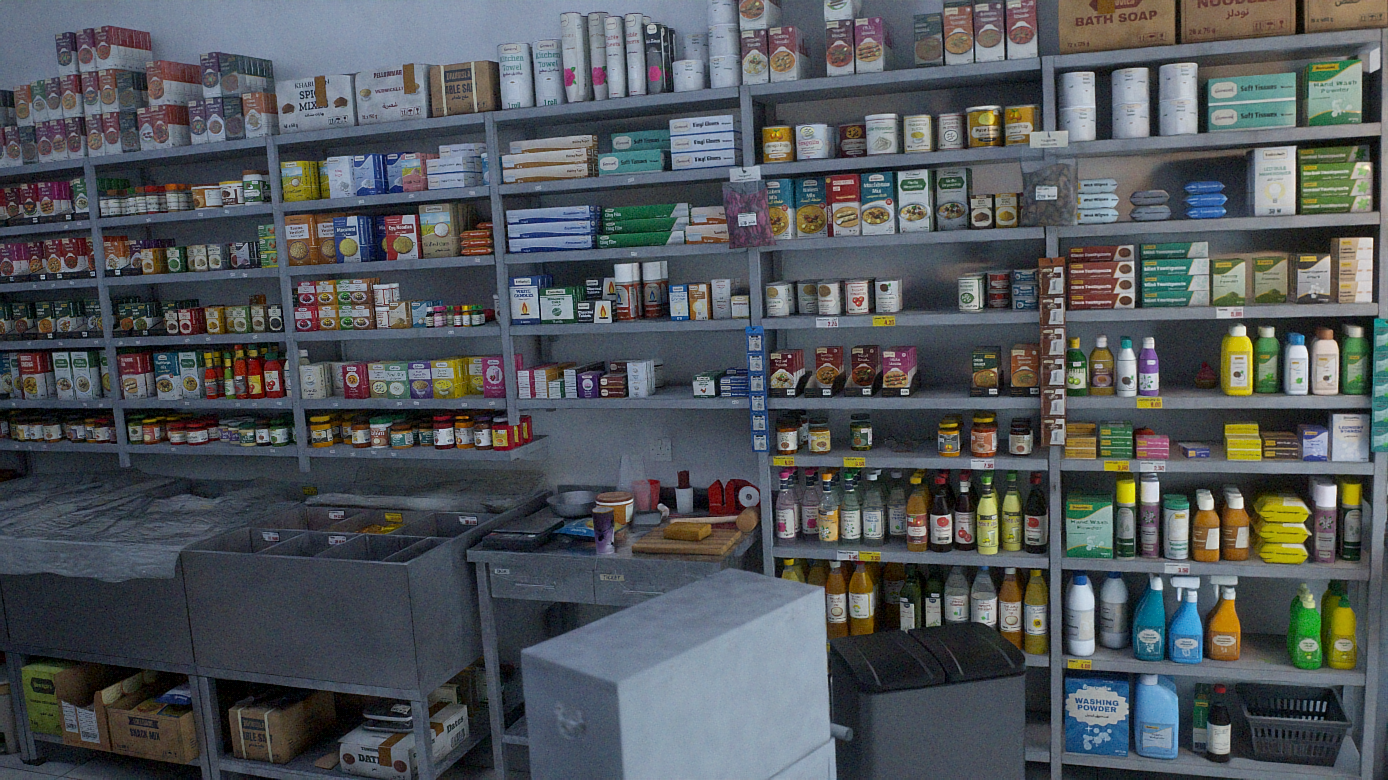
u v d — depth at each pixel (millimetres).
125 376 4550
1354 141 3217
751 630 2146
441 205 3956
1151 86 3396
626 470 4184
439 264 3958
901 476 3629
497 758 3752
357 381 4158
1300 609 3213
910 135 3363
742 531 3673
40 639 3964
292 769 3654
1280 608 3490
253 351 4330
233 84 4159
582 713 1957
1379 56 3177
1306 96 3032
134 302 4712
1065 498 3665
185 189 4394
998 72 3241
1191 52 3062
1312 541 3224
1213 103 3072
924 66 3318
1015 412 3679
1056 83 3458
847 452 3628
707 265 3960
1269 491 3301
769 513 3678
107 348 4541
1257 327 3396
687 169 3611
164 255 4466
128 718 3779
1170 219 3393
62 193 4589
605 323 3777
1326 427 3371
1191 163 3390
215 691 3752
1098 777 3600
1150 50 3096
